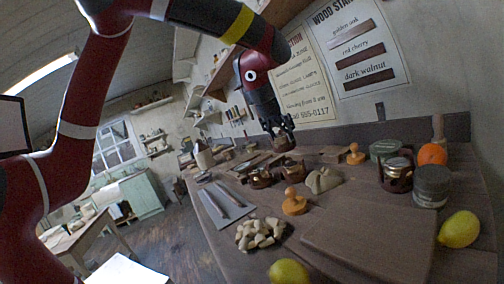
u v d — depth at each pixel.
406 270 0.080
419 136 0.300
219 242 0.324
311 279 0.163
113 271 0.269
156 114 3.237
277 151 0.549
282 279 0.151
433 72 0.216
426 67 0.229
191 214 2.240
